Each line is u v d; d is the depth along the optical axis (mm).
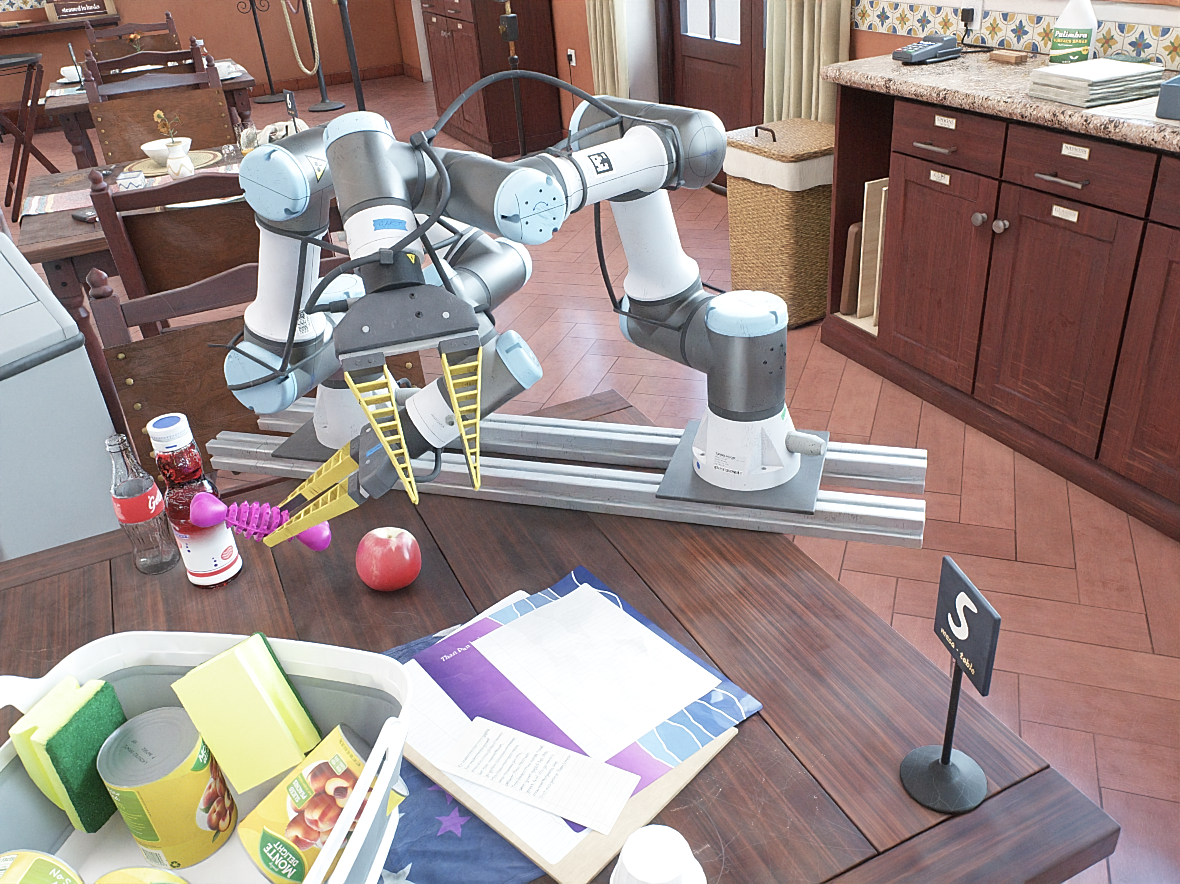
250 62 8549
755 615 1002
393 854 783
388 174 851
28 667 1019
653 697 904
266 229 1021
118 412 2660
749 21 4411
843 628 975
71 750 719
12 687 734
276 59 8627
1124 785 1673
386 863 776
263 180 980
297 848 693
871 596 2152
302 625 1044
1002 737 840
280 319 1088
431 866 771
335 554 1154
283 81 8716
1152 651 1942
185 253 2115
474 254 1065
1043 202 2311
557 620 1011
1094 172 2164
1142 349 2175
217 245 2117
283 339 1091
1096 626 2016
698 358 1105
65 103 4325
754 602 1020
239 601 1089
